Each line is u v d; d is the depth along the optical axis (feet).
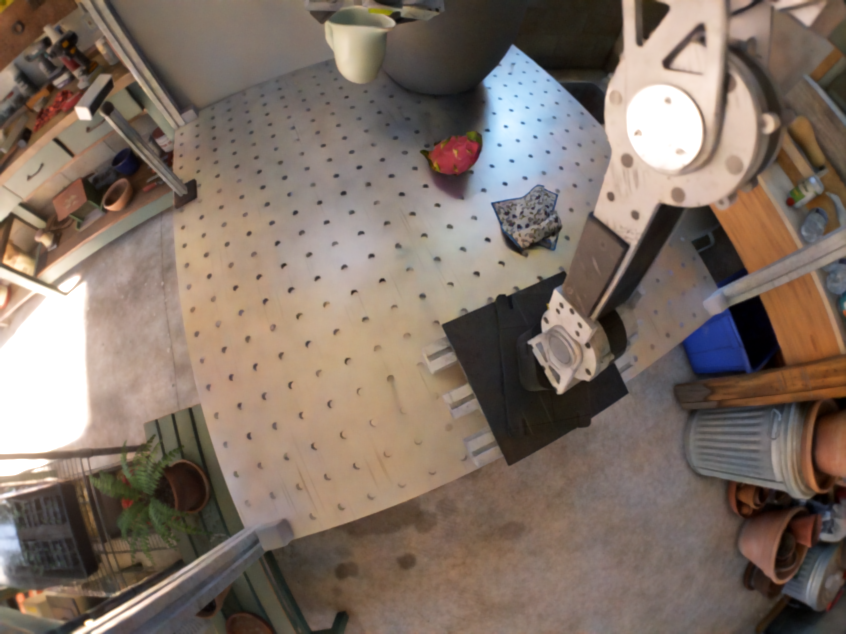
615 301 0.775
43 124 1.884
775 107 0.226
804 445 1.803
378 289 1.686
